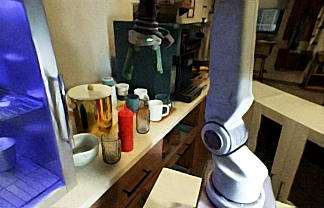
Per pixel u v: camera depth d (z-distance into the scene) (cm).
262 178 39.8
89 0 111.3
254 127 178.1
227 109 38.9
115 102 114.0
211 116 42.3
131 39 55.0
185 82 141.8
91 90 82.0
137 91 115.7
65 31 103.5
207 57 174.5
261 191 44.4
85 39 115.0
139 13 52.2
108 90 83.4
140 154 76.8
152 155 92.8
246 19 33.0
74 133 86.4
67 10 101.9
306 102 162.9
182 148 132.0
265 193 47.3
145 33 53.3
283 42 457.1
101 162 70.4
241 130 41.7
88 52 118.9
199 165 204.6
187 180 78.3
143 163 86.7
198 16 251.2
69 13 103.2
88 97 75.5
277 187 168.5
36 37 38.9
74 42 109.4
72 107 76.2
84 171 66.3
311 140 132.4
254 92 185.7
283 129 150.2
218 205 42.5
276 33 443.4
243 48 34.3
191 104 121.0
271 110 156.7
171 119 101.9
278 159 160.7
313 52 437.7
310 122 137.0
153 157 94.4
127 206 83.7
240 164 39.9
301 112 149.2
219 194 43.0
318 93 429.9
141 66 116.4
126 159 72.3
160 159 102.7
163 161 123.3
